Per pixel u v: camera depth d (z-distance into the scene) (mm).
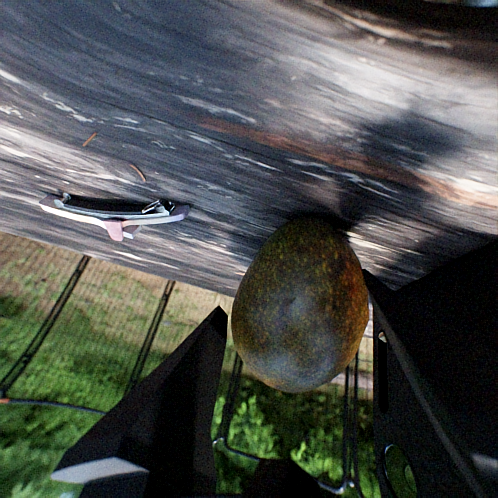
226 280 242
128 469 98
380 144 106
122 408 107
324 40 84
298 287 123
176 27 87
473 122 95
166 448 107
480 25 94
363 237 153
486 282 133
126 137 129
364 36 83
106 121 124
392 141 104
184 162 134
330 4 85
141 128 123
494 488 59
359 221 143
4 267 3082
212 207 159
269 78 94
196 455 119
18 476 5313
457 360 70
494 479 60
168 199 161
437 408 71
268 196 142
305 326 123
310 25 82
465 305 139
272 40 85
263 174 130
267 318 128
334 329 125
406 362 90
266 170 128
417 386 88
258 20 82
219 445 3829
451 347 74
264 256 136
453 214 126
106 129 127
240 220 163
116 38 94
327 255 125
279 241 132
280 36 84
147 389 112
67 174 162
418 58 85
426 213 129
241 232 174
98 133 130
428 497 137
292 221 137
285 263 126
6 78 119
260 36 85
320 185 129
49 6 94
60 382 5569
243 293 142
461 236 137
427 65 86
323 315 123
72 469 97
